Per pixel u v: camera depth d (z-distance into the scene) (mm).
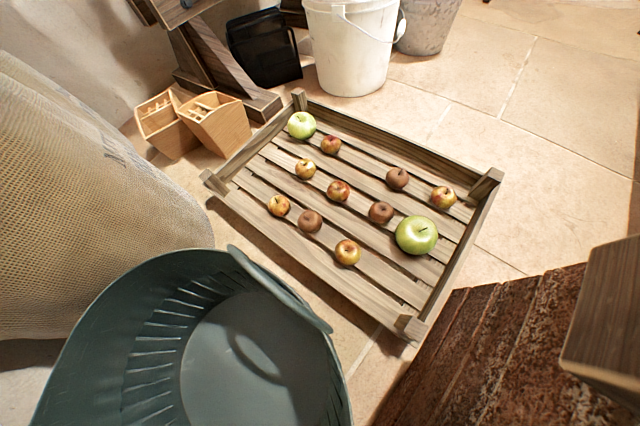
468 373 214
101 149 270
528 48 700
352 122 552
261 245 493
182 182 608
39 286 191
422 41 675
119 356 263
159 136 551
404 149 513
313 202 503
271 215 503
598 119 527
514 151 515
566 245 403
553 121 542
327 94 690
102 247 242
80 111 462
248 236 507
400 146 514
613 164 463
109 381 244
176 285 301
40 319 212
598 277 112
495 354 195
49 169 193
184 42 531
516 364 159
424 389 268
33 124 189
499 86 623
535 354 148
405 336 324
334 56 551
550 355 135
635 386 72
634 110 526
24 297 185
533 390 130
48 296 201
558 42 708
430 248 386
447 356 271
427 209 461
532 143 518
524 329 175
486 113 582
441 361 277
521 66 661
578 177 462
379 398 344
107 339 247
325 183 522
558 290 164
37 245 184
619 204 419
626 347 80
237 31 640
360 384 357
